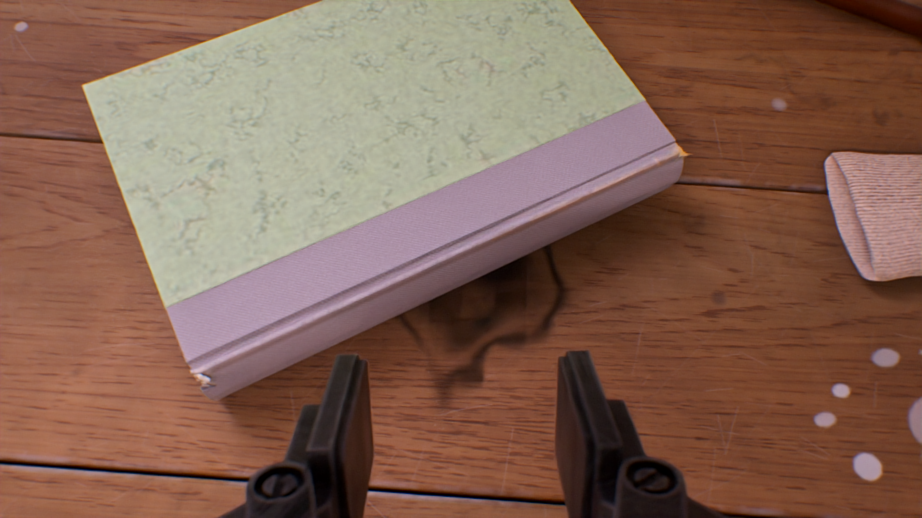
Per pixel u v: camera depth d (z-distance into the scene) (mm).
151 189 298
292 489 126
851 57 387
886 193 328
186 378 302
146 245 287
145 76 323
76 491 281
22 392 298
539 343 313
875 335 318
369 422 170
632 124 319
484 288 322
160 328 311
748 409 302
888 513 286
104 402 297
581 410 144
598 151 313
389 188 302
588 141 315
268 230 292
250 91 321
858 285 329
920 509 287
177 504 280
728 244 336
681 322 319
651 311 320
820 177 353
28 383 299
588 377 154
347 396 151
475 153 310
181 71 325
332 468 133
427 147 311
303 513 119
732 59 384
